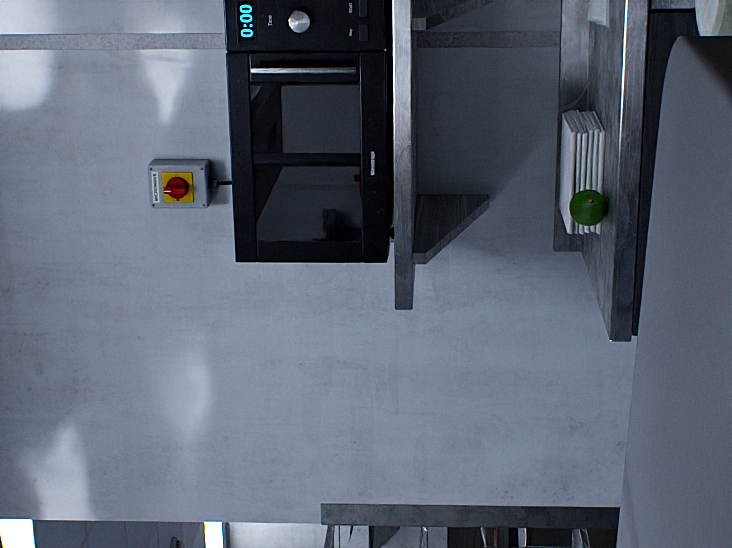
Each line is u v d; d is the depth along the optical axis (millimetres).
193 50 2957
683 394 53
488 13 2899
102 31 2954
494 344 3141
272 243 2616
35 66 2986
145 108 3004
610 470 3228
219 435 3251
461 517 3285
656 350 60
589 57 2876
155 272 3127
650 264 62
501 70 2937
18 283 3153
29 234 3113
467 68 2939
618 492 3246
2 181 3075
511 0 2888
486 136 2985
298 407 3217
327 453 3252
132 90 2992
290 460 3263
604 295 2592
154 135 3023
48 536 4874
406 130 2512
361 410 3211
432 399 3193
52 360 3211
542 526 3281
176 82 2982
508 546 8053
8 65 2989
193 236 3094
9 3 2945
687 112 53
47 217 3097
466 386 3178
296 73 2466
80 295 3154
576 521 3272
